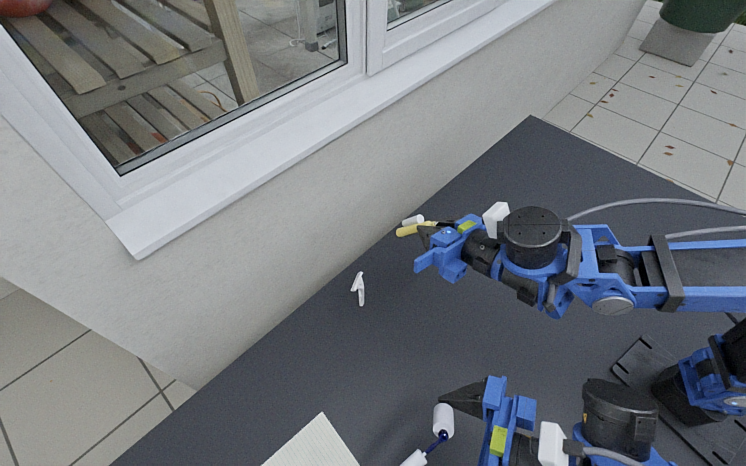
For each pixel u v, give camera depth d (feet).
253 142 2.373
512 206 3.145
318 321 2.453
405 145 3.869
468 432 2.059
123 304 2.243
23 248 1.635
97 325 2.186
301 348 2.337
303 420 2.079
